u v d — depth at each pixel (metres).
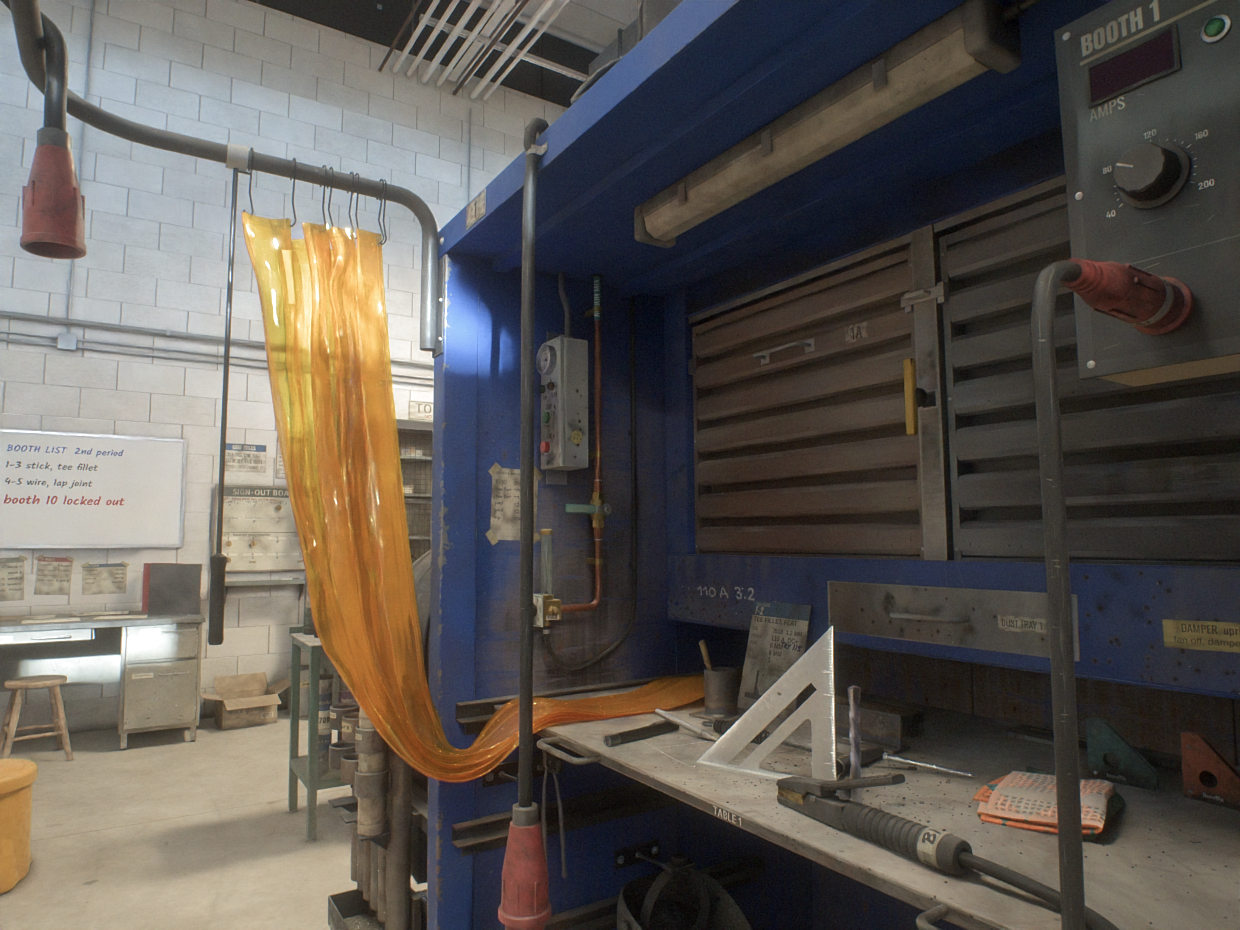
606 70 1.192
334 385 5.847
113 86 5.169
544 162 1.178
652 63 0.940
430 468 5.855
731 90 0.967
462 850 1.457
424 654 1.825
